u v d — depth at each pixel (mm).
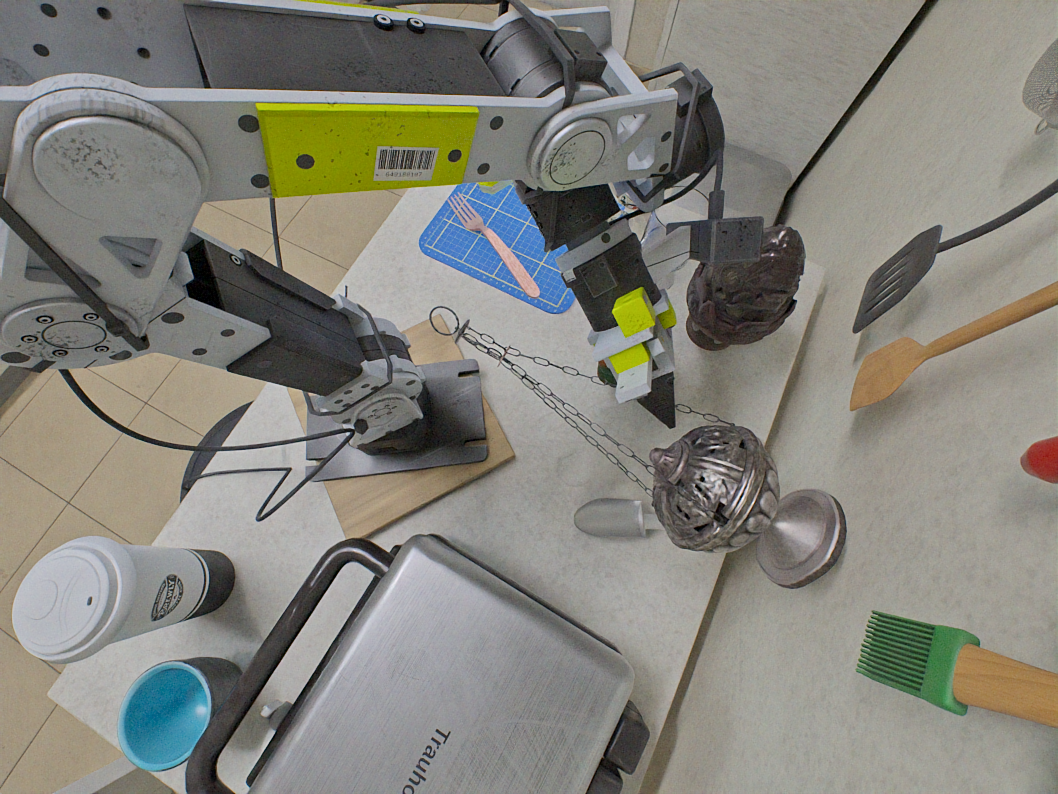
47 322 172
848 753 280
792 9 882
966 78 550
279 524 528
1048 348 276
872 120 852
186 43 171
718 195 296
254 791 354
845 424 462
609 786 365
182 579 425
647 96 221
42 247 148
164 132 138
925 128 602
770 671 392
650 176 276
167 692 448
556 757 358
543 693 372
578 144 221
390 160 186
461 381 553
